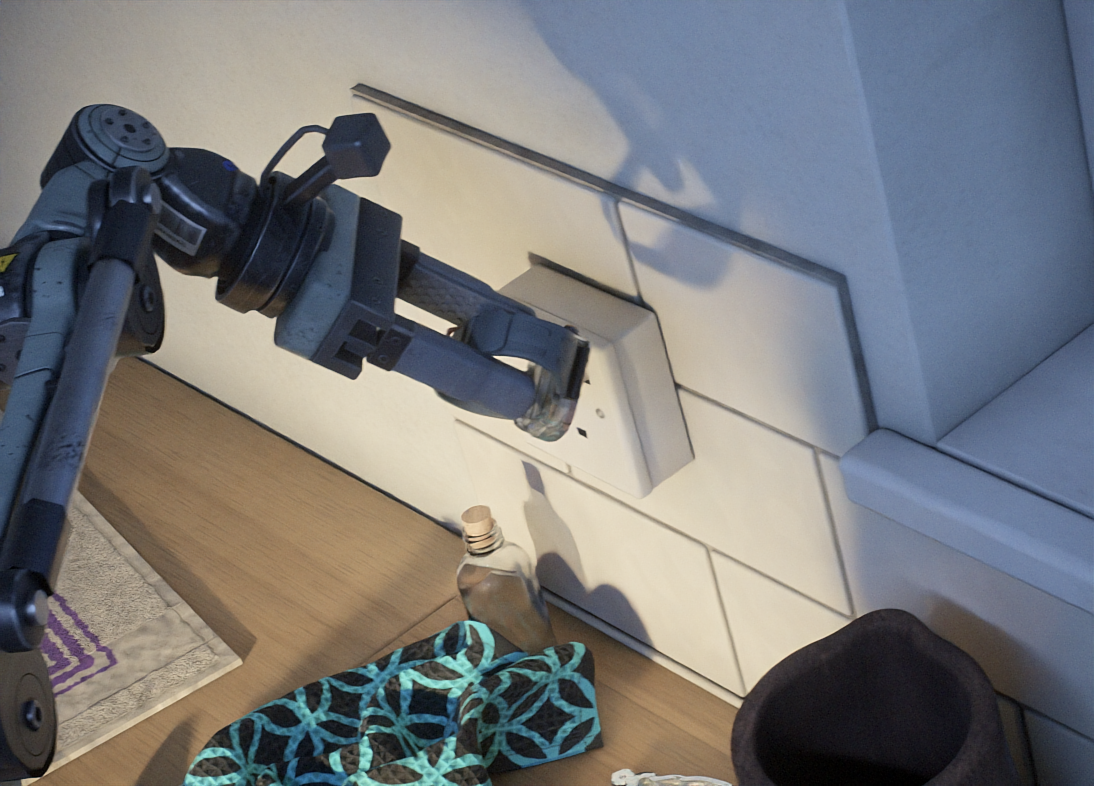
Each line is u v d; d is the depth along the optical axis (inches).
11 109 72.83
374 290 46.82
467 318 49.22
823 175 47.70
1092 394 49.44
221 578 66.46
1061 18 48.24
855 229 47.83
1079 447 48.37
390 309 46.66
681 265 51.86
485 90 54.55
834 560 53.28
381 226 48.33
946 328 48.78
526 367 55.11
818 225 48.58
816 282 48.93
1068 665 49.26
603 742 59.01
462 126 55.78
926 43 46.39
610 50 50.57
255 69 61.36
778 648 56.65
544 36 51.96
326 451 69.20
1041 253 49.74
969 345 49.28
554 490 60.33
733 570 56.36
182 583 66.65
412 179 57.82
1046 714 50.60
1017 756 52.04
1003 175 48.51
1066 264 50.25
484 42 53.65
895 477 48.89
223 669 63.56
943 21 46.48
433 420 63.84
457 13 53.84
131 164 45.82
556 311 54.11
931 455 49.11
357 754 58.60
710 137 49.64
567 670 59.46
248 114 62.75
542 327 47.83
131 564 67.43
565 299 54.36
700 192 50.79
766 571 55.40
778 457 52.83
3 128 73.91
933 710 49.12
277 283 46.75
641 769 58.10
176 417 72.26
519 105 53.90
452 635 61.74
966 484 48.27
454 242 57.89
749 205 49.84
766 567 55.32
